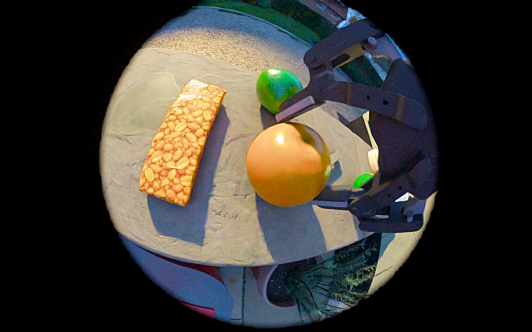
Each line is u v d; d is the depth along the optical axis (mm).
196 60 139
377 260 496
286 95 128
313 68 66
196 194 98
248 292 471
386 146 53
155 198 79
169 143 85
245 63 885
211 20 959
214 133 123
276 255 111
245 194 119
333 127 242
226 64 162
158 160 77
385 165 57
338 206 91
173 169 81
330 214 164
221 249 92
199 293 196
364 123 928
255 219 115
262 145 88
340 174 203
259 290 324
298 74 1227
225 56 812
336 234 158
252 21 1426
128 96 79
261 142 90
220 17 1084
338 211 174
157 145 79
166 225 77
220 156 119
